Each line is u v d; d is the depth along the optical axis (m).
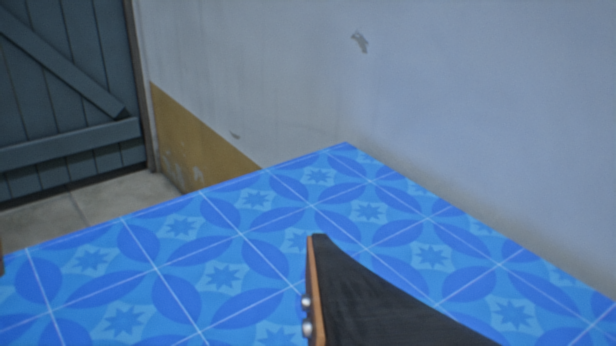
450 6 0.798
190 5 1.568
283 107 1.297
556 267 0.737
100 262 0.716
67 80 1.920
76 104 2.002
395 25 0.904
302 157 1.002
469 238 0.791
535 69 0.714
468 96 0.820
